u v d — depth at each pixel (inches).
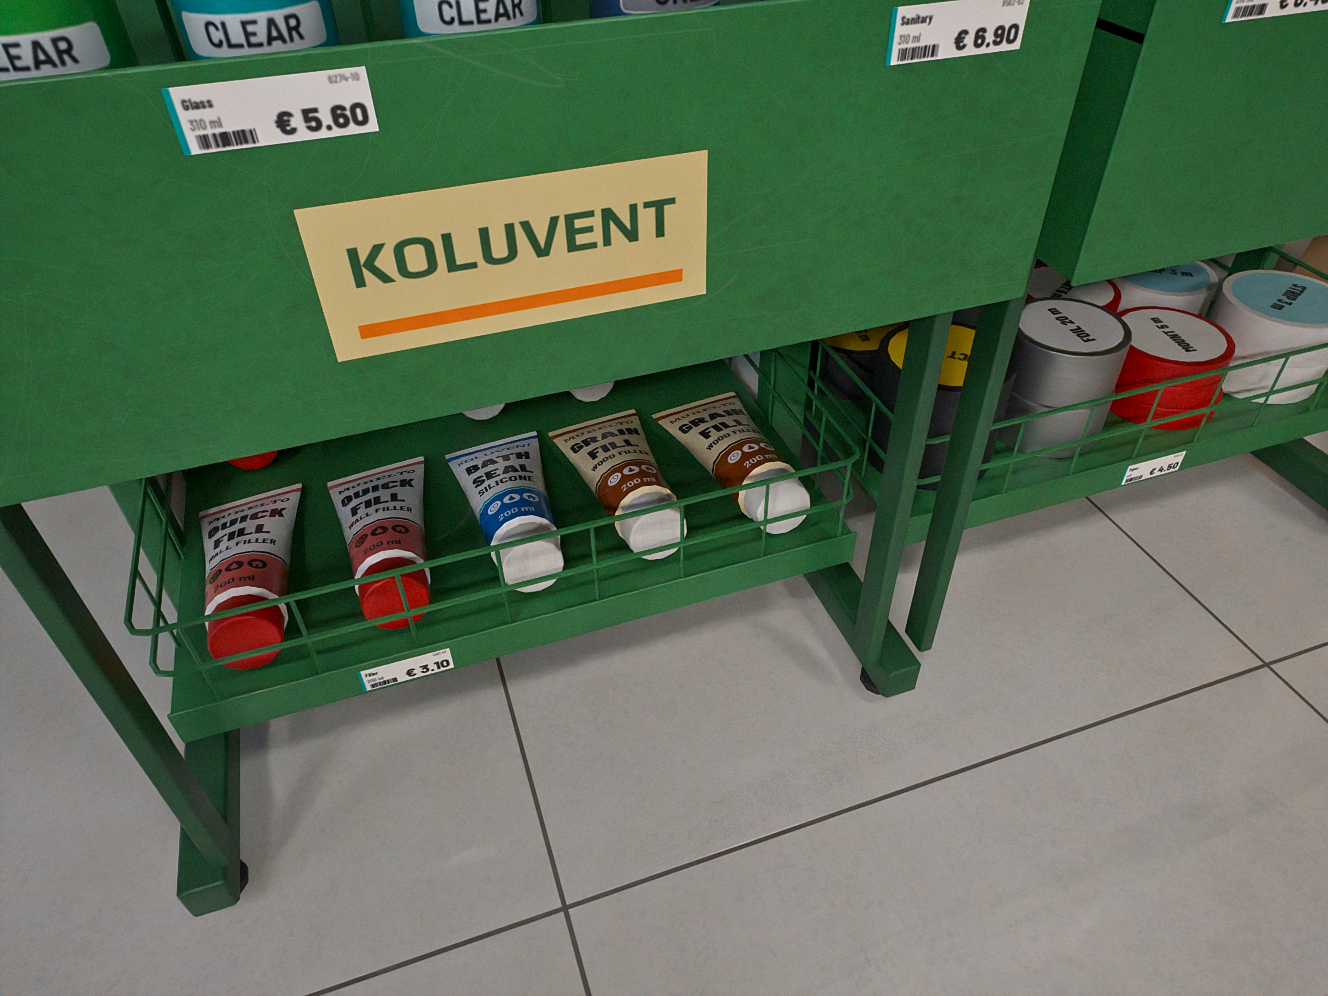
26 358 12.22
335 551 26.84
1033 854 25.11
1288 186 18.21
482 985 22.74
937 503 24.87
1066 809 26.11
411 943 23.53
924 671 29.88
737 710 28.83
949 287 16.88
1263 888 24.31
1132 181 16.77
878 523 24.40
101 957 23.38
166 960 23.30
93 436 13.19
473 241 13.27
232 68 10.95
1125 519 35.25
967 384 22.26
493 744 28.01
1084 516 35.41
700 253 14.66
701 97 13.09
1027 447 29.67
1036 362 27.98
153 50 15.17
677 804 26.40
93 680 18.05
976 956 23.10
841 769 27.19
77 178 11.12
